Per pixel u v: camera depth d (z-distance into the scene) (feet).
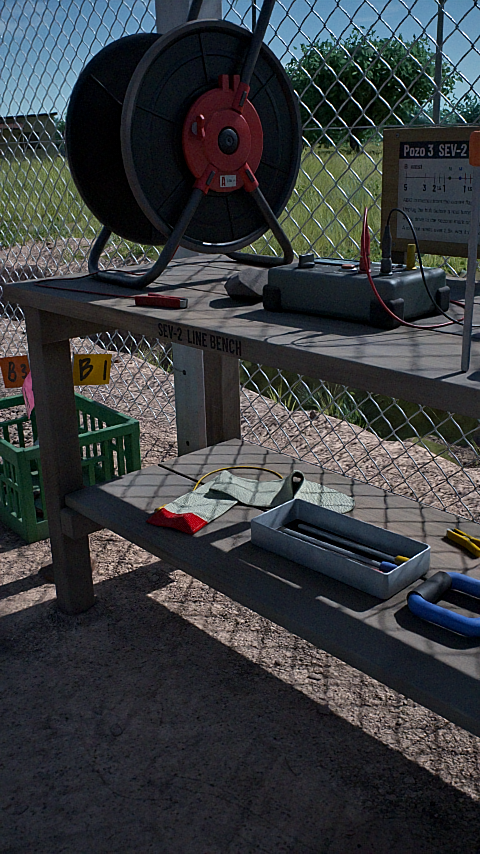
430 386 2.424
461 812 3.464
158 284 4.168
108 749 3.880
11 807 3.554
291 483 4.512
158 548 4.083
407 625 3.357
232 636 4.758
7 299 4.329
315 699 4.200
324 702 4.175
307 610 3.485
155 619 4.949
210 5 6.054
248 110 4.029
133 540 4.249
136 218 4.472
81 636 4.794
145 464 7.356
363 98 131.674
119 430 6.153
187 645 4.684
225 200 4.166
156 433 8.137
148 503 4.568
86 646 4.697
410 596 3.431
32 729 4.033
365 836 3.357
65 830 3.427
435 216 4.163
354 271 3.217
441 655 3.155
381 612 3.454
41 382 4.502
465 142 3.938
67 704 4.210
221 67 3.958
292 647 4.639
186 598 5.170
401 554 3.858
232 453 5.268
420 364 2.569
